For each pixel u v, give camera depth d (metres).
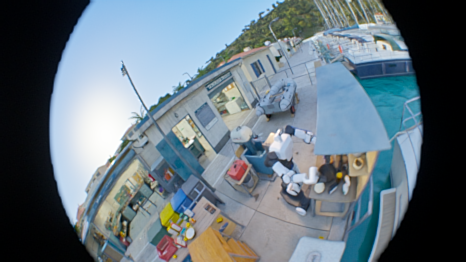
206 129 4.666
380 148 0.241
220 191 3.035
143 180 5.411
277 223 1.564
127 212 3.730
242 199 2.442
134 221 3.622
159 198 4.472
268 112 4.118
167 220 1.742
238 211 2.215
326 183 0.942
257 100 7.245
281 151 1.137
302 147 2.600
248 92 6.718
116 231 1.913
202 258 0.801
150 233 1.529
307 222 1.261
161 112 3.243
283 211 1.693
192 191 2.288
